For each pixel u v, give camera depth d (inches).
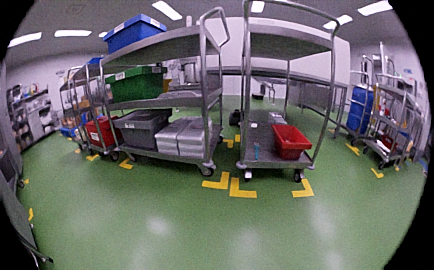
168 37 18.41
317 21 68.54
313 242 11.94
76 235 9.90
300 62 38.33
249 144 34.51
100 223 15.66
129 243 13.96
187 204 24.38
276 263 10.92
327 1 30.88
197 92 36.77
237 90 176.88
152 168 35.45
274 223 18.42
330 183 23.57
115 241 13.31
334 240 9.93
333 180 24.12
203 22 16.34
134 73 23.49
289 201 22.46
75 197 18.99
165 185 29.40
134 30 19.70
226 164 37.14
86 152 41.44
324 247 9.85
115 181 28.61
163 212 22.01
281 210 20.83
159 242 15.64
